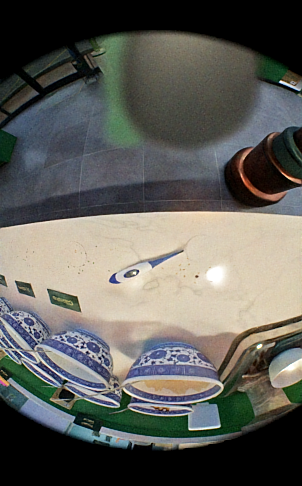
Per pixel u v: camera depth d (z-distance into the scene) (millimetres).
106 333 225
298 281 165
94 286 212
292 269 165
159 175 958
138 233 192
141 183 982
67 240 209
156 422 127
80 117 962
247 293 181
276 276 171
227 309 188
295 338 129
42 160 1075
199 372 117
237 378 158
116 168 990
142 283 200
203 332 198
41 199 1121
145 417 147
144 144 937
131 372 137
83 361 137
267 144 418
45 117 1010
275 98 614
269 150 422
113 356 236
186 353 158
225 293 186
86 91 898
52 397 150
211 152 880
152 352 172
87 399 174
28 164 1109
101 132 963
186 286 192
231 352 194
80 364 128
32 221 1168
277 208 859
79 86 887
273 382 101
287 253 165
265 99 654
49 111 992
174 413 146
